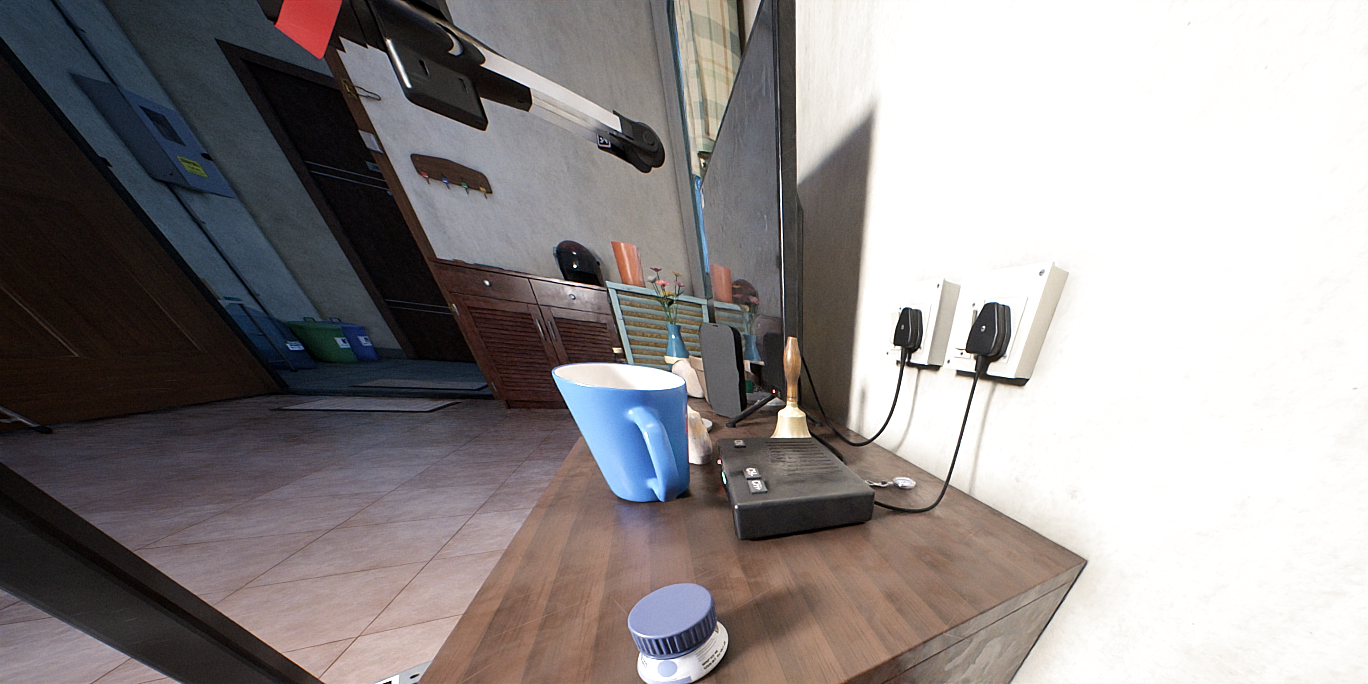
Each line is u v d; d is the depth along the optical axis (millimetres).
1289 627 206
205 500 993
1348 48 156
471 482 1286
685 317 1766
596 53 1902
